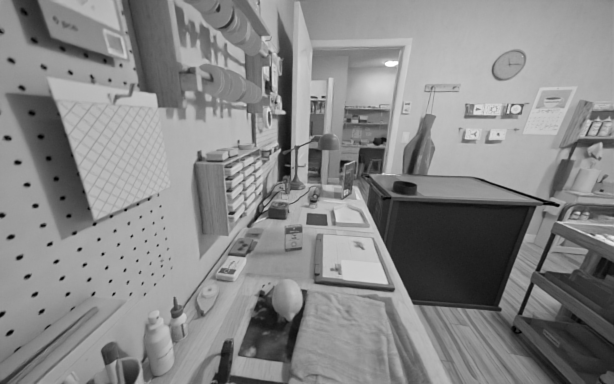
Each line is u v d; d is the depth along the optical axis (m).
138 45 0.402
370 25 2.139
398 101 2.297
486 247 1.498
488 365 1.285
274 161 1.513
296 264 0.742
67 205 0.288
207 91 0.497
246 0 0.630
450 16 2.052
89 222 0.315
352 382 0.405
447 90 2.213
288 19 1.827
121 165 0.322
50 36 0.266
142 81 0.418
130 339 0.430
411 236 1.498
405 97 2.289
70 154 0.288
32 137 0.253
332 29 2.186
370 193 1.919
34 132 0.254
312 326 0.483
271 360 0.448
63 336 0.263
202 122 0.630
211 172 0.601
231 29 0.561
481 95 2.207
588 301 1.117
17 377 0.226
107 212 0.305
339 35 2.194
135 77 0.375
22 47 0.244
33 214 0.257
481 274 1.564
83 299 0.316
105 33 0.306
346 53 3.841
